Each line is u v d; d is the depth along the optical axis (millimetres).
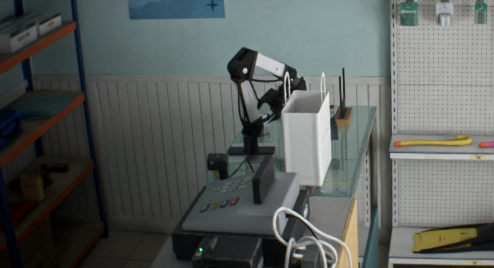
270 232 2486
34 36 3870
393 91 4197
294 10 4192
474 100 4166
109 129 4559
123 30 4351
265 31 4249
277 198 2575
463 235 4214
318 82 4294
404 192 4383
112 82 4461
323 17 4184
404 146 4112
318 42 4231
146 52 4375
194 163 4554
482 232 4156
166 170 4595
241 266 2302
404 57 4142
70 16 4366
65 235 4482
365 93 4288
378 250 4184
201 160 4541
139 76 4418
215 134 4478
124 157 4604
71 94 4349
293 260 2548
